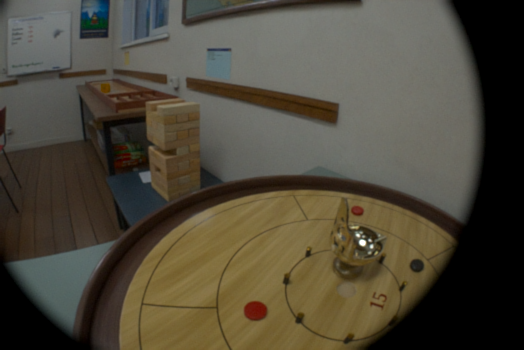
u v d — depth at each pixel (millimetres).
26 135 2625
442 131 471
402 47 532
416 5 463
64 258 347
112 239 1376
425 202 475
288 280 319
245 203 550
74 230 1387
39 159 2396
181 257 376
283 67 896
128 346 200
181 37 1488
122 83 2613
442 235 360
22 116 2541
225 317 264
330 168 791
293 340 221
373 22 586
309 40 782
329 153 788
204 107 1377
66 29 2644
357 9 616
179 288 310
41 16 2368
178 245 405
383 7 547
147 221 450
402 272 300
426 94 499
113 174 1383
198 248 401
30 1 2204
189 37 1409
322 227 457
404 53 531
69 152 2687
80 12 2701
